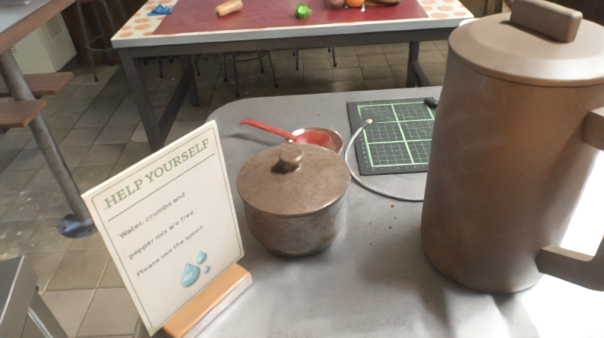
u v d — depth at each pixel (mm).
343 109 650
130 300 1559
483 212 326
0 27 1218
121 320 1494
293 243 398
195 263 358
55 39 3054
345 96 682
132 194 285
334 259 418
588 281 303
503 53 273
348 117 630
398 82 2802
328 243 417
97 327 1478
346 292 387
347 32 1677
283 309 377
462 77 294
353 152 559
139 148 2363
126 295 1578
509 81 267
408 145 558
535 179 295
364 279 397
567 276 320
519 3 297
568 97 260
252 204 385
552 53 265
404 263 409
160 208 308
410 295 380
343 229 450
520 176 296
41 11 1359
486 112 287
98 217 271
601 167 504
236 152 576
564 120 270
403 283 391
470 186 321
